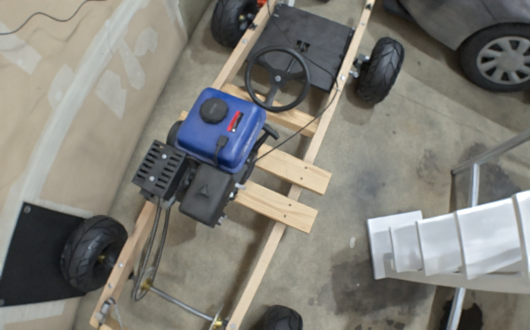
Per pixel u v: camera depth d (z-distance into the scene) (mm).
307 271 1270
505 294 1185
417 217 1303
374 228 1293
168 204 939
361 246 1299
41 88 735
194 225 1336
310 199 1368
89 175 1119
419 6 1314
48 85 761
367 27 1687
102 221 1080
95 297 1226
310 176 1062
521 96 1558
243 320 1206
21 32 587
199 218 674
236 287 1252
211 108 744
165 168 766
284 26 1430
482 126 1483
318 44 1394
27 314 838
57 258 983
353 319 1198
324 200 1366
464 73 1596
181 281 1259
